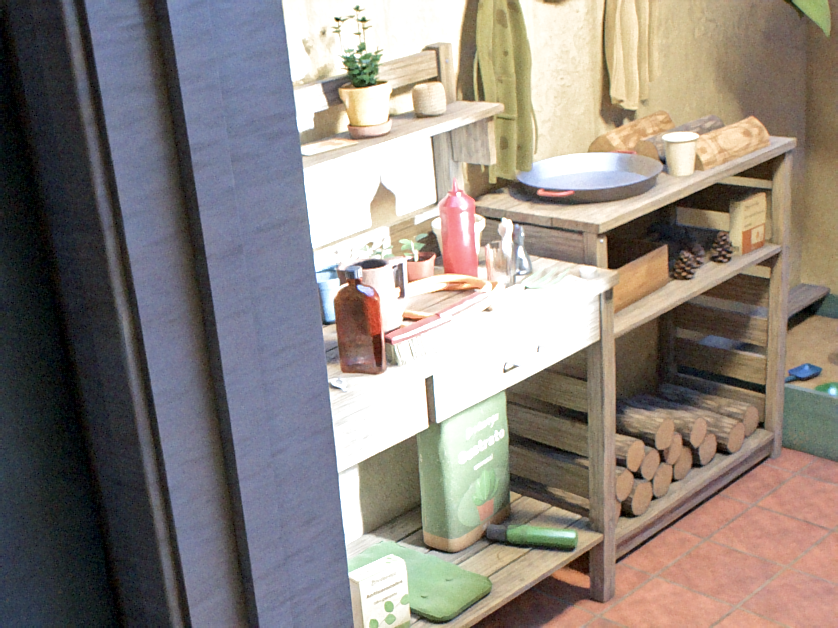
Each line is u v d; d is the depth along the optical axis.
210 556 0.802
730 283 3.550
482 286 2.733
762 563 3.150
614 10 3.220
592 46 3.305
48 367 0.794
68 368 0.817
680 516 3.431
